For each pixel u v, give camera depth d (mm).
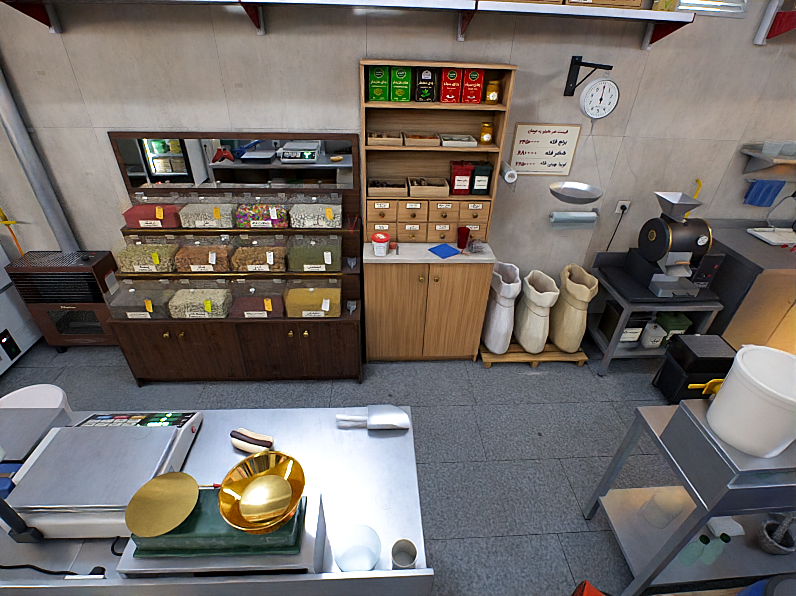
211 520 844
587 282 2792
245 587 862
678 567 1601
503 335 2741
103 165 2433
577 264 3019
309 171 2507
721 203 2797
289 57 2174
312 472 1210
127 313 2306
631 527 1736
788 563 1614
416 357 2917
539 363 2942
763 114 2467
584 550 1857
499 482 2140
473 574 1763
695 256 2488
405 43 2167
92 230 2662
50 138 2327
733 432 1166
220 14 2047
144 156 2399
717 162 2628
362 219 2726
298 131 2390
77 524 972
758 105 2435
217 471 1202
